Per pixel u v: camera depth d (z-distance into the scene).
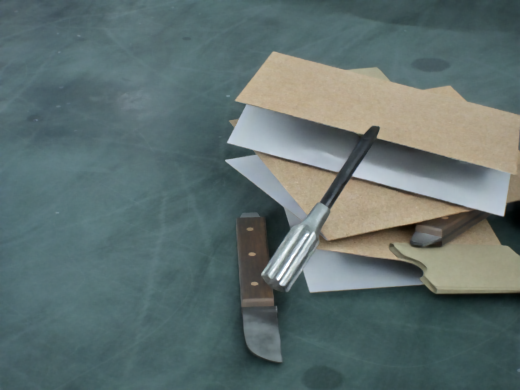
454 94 0.988
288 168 0.880
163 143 1.033
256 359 0.775
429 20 1.269
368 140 0.844
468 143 0.891
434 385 0.751
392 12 1.289
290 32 1.243
